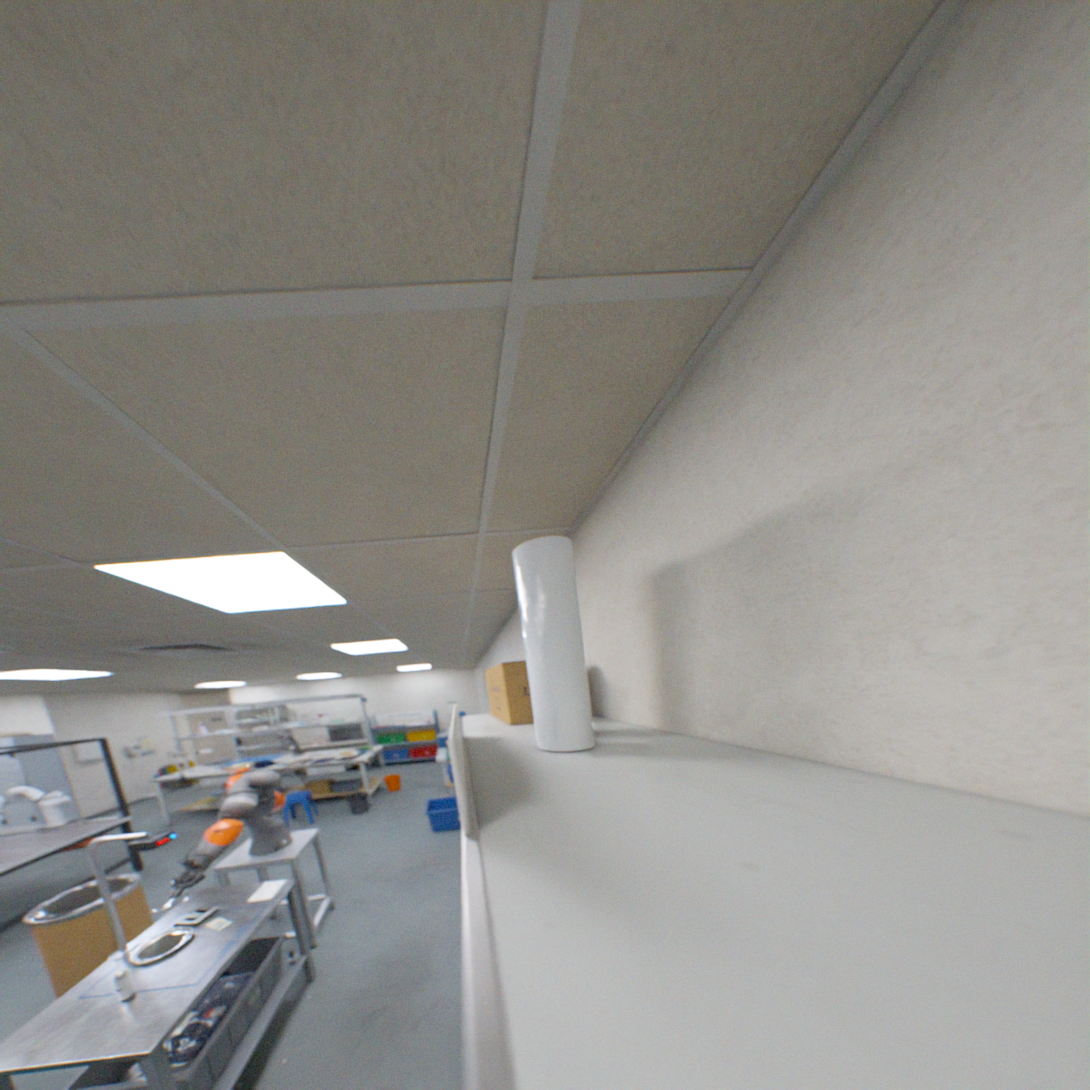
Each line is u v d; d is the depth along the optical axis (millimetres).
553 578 541
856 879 190
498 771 496
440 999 1527
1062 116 206
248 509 751
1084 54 197
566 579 546
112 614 1414
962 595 276
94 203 287
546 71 243
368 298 371
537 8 221
